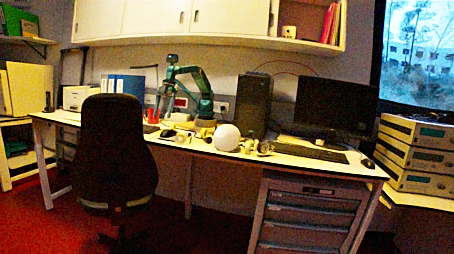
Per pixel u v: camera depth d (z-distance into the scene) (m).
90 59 1.881
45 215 1.447
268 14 1.209
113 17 1.434
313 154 1.038
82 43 1.624
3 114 1.666
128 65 1.834
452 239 0.994
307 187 0.962
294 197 0.978
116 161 0.850
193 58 1.694
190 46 1.681
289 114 1.544
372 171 0.891
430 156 0.911
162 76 1.779
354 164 0.982
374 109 1.109
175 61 1.547
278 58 1.555
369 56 1.388
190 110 1.703
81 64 1.866
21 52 2.178
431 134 0.889
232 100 1.617
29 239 1.198
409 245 1.247
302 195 0.971
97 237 1.375
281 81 1.581
